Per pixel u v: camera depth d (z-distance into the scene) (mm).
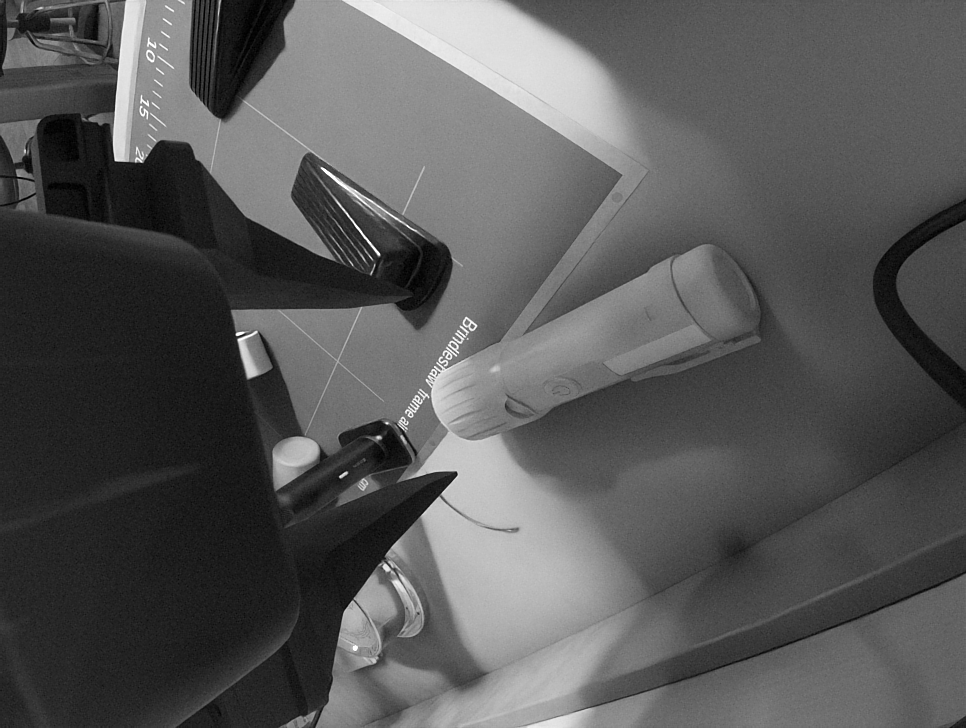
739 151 209
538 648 422
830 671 176
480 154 270
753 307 213
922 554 165
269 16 296
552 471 334
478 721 382
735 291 210
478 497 382
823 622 195
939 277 189
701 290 199
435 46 258
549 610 393
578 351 237
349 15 275
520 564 388
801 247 211
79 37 1859
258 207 379
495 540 392
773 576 232
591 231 256
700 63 203
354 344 385
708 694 224
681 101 212
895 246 174
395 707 639
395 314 350
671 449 282
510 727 360
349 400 416
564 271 272
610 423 296
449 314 325
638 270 252
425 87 270
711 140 213
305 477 362
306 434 470
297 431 476
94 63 1681
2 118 1545
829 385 227
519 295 293
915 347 135
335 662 677
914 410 212
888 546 181
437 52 259
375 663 608
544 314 290
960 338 192
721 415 260
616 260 256
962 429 198
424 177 294
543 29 228
